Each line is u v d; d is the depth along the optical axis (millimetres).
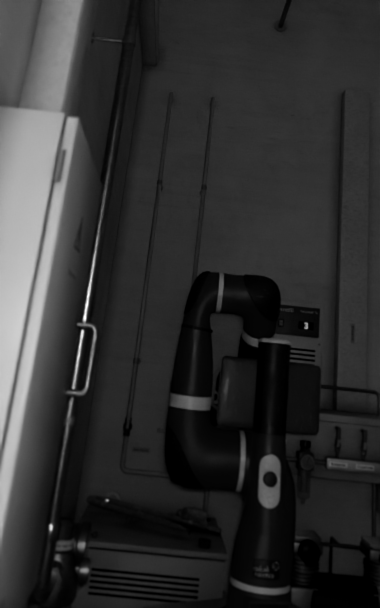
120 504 2112
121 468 2211
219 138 2747
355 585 1959
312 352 2115
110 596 1750
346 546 2052
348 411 2349
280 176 2706
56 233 764
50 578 1107
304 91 2849
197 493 2280
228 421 1564
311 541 1939
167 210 2625
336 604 1914
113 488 2269
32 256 750
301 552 1919
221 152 2726
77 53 989
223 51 2892
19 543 750
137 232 2587
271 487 1466
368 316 2529
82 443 2205
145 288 2421
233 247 2590
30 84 938
